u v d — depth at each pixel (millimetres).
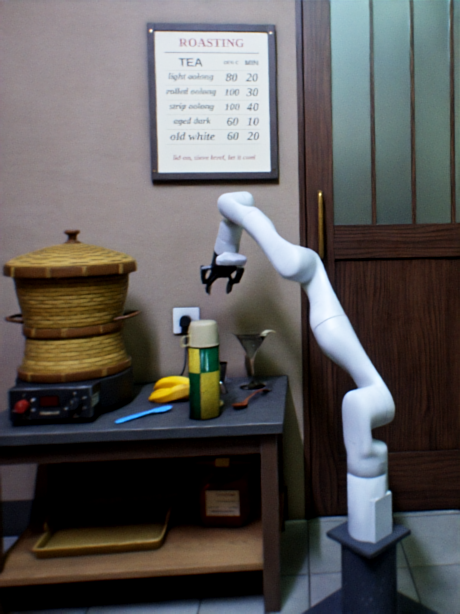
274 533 1521
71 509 1812
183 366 1968
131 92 1926
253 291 1980
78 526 1713
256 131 1945
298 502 2016
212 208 1960
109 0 1911
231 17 1945
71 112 1912
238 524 1696
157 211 1945
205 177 1930
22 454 1473
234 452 1518
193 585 1655
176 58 1916
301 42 1966
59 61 1904
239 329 1980
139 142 1933
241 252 1973
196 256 1960
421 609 1513
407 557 1778
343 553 1296
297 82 1970
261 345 1988
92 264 1538
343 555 1296
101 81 1917
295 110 1973
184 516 1775
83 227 1926
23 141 1902
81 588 1650
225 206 1641
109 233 1934
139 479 1968
